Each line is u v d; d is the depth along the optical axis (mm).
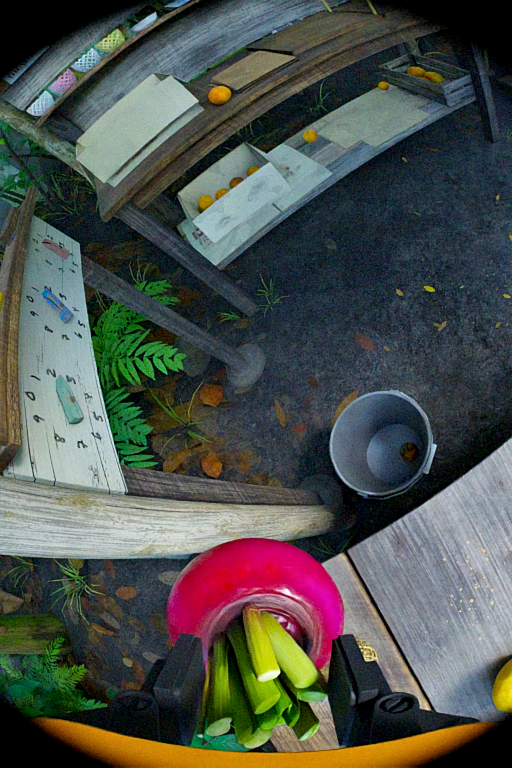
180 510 479
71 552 321
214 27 861
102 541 350
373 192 1448
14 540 261
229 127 867
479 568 276
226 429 1426
